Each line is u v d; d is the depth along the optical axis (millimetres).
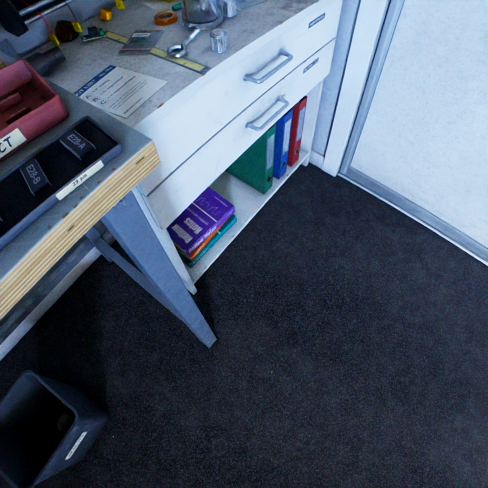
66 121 279
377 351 999
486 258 1123
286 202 1288
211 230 1047
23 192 229
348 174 1324
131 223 354
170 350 1023
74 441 743
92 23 644
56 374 982
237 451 871
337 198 1292
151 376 982
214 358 1008
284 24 609
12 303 221
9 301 217
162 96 489
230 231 1130
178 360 1007
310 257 1170
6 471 648
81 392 937
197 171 679
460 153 913
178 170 621
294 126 1077
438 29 703
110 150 243
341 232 1216
